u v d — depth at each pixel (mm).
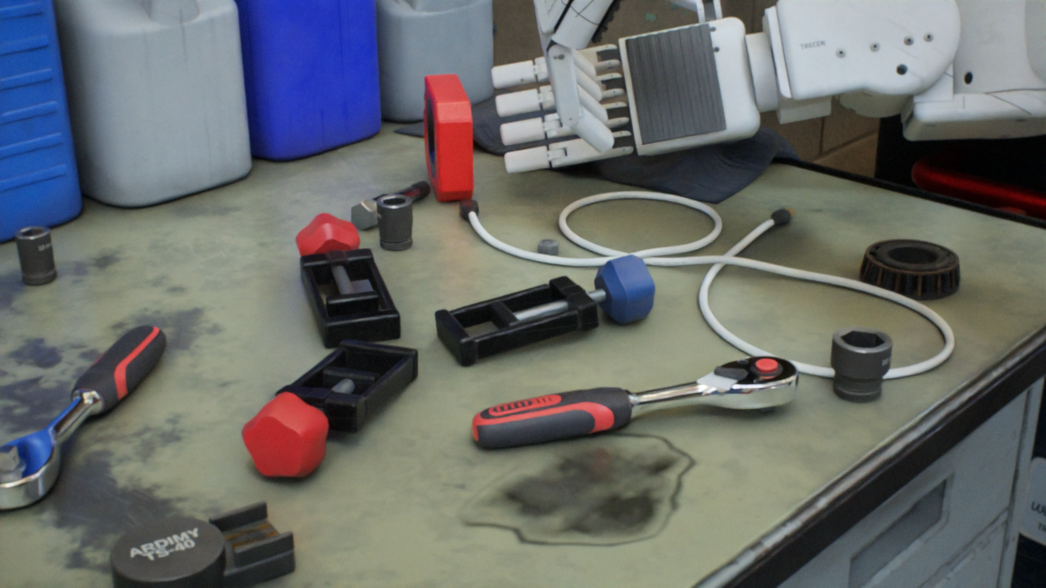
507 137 962
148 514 614
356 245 839
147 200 955
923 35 880
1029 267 860
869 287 822
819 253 882
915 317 795
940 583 915
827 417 690
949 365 740
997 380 738
